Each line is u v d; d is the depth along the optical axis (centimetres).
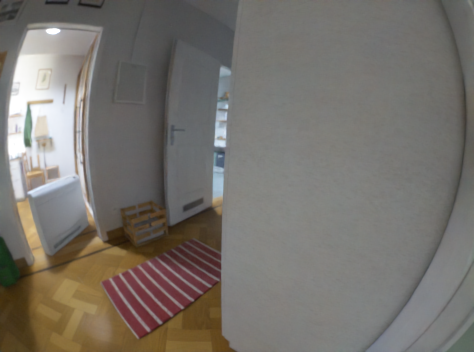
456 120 18.3
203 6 161.4
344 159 33.5
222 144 449.5
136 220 141.5
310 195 38.7
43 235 86.9
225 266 58.1
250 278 52.7
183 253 148.5
